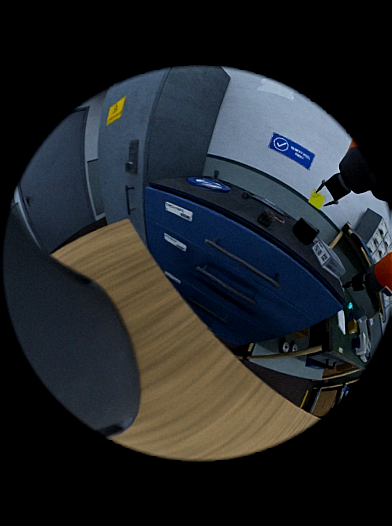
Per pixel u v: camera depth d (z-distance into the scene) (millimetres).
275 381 616
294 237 293
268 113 190
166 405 56
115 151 309
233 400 67
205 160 590
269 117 209
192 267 471
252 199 442
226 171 583
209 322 752
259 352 683
